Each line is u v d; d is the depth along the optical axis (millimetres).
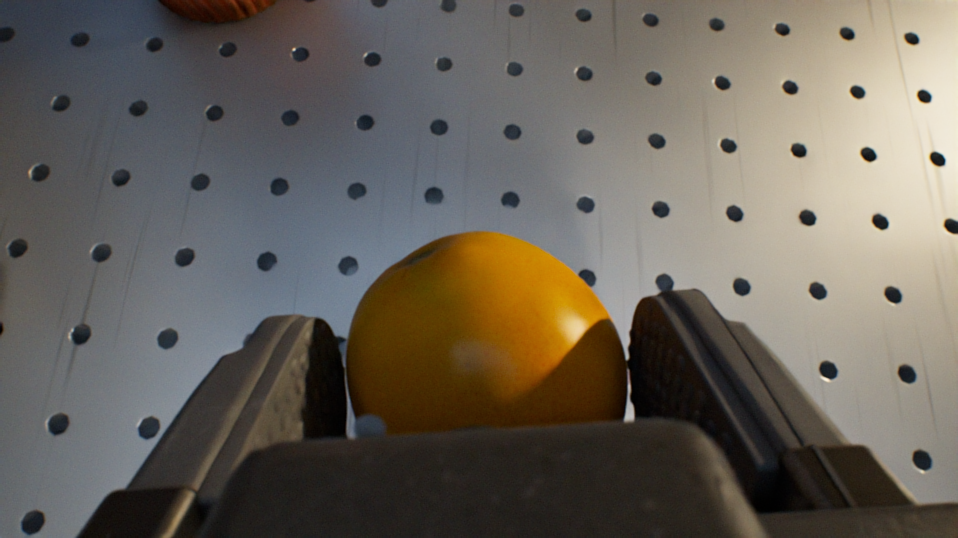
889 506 50
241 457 69
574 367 94
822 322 164
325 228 165
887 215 175
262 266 165
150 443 145
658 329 96
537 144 176
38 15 180
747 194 175
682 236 170
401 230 166
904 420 157
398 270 109
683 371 84
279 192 176
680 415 88
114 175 167
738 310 164
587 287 113
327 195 168
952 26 199
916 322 166
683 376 85
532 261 105
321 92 178
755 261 169
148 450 145
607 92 183
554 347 94
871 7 199
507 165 174
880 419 157
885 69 192
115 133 170
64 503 140
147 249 160
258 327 96
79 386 148
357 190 175
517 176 173
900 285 169
